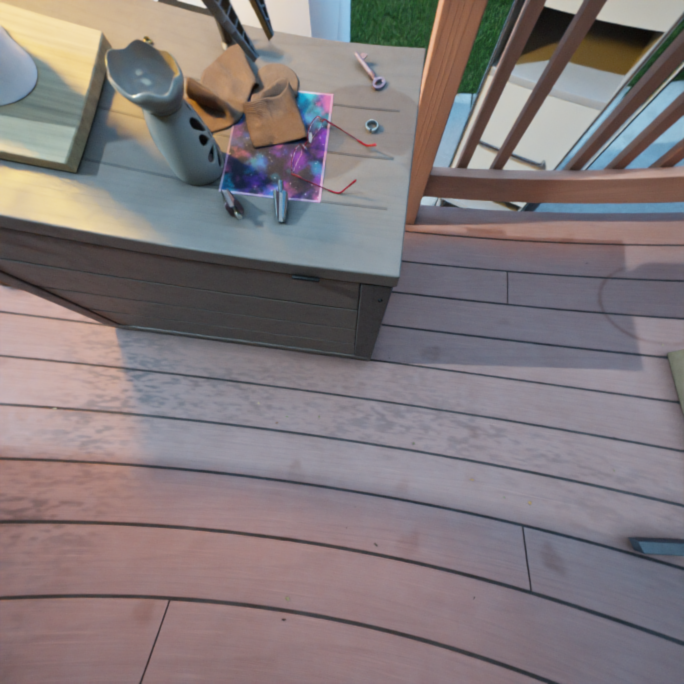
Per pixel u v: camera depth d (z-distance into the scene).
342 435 0.922
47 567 0.838
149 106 0.414
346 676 0.765
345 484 0.880
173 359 1.000
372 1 2.176
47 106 0.531
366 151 0.543
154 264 0.557
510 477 0.889
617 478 0.895
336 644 0.779
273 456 0.904
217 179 0.522
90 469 0.902
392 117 0.565
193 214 0.500
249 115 0.556
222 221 0.497
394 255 0.477
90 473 0.898
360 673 0.766
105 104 0.561
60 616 0.810
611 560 0.838
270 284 0.560
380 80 0.587
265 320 0.754
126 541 0.847
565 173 1.002
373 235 0.489
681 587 0.829
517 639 0.788
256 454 0.906
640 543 0.813
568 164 1.016
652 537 0.856
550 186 1.020
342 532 0.844
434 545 0.837
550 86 0.821
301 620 0.792
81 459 0.910
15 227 0.515
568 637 0.792
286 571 0.819
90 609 0.810
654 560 0.844
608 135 0.918
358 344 0.825
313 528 0.847
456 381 0.976
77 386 0.975
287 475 0.888
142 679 0.780
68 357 1.003
